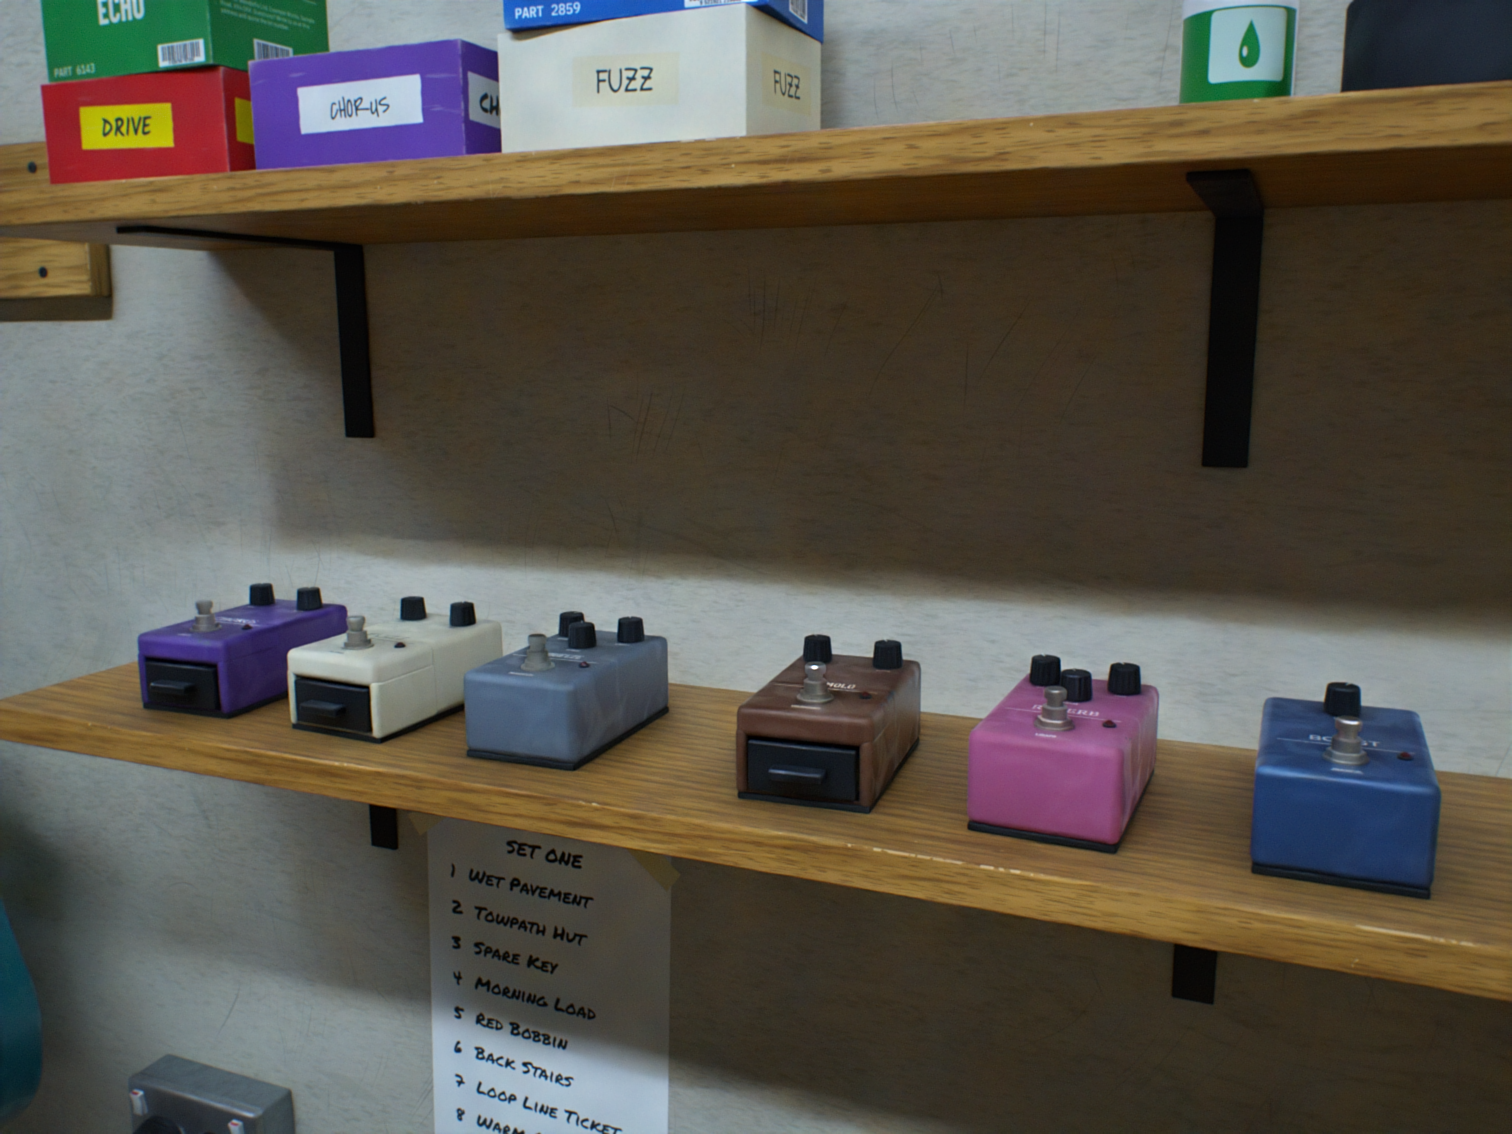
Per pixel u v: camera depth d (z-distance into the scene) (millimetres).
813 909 856
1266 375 690
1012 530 759
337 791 712
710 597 847
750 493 823
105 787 1114
